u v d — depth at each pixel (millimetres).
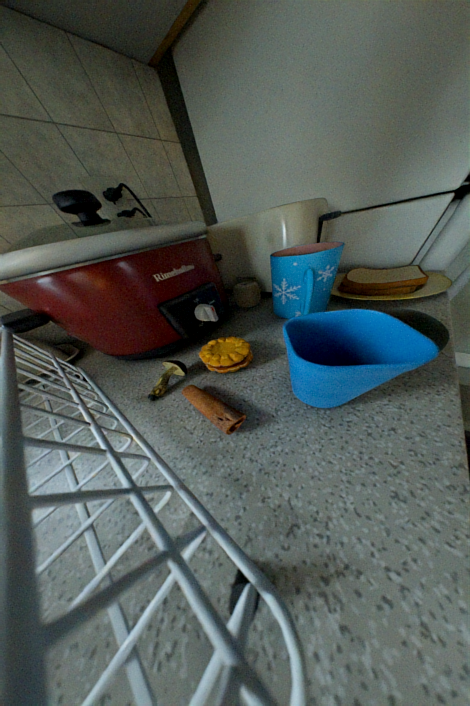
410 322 126
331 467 110
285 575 80
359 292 287
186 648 70
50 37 229
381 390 147
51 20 223
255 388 175
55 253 122
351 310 107
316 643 66
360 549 82
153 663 69
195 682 65
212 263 241
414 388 143
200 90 310
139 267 159
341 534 87
